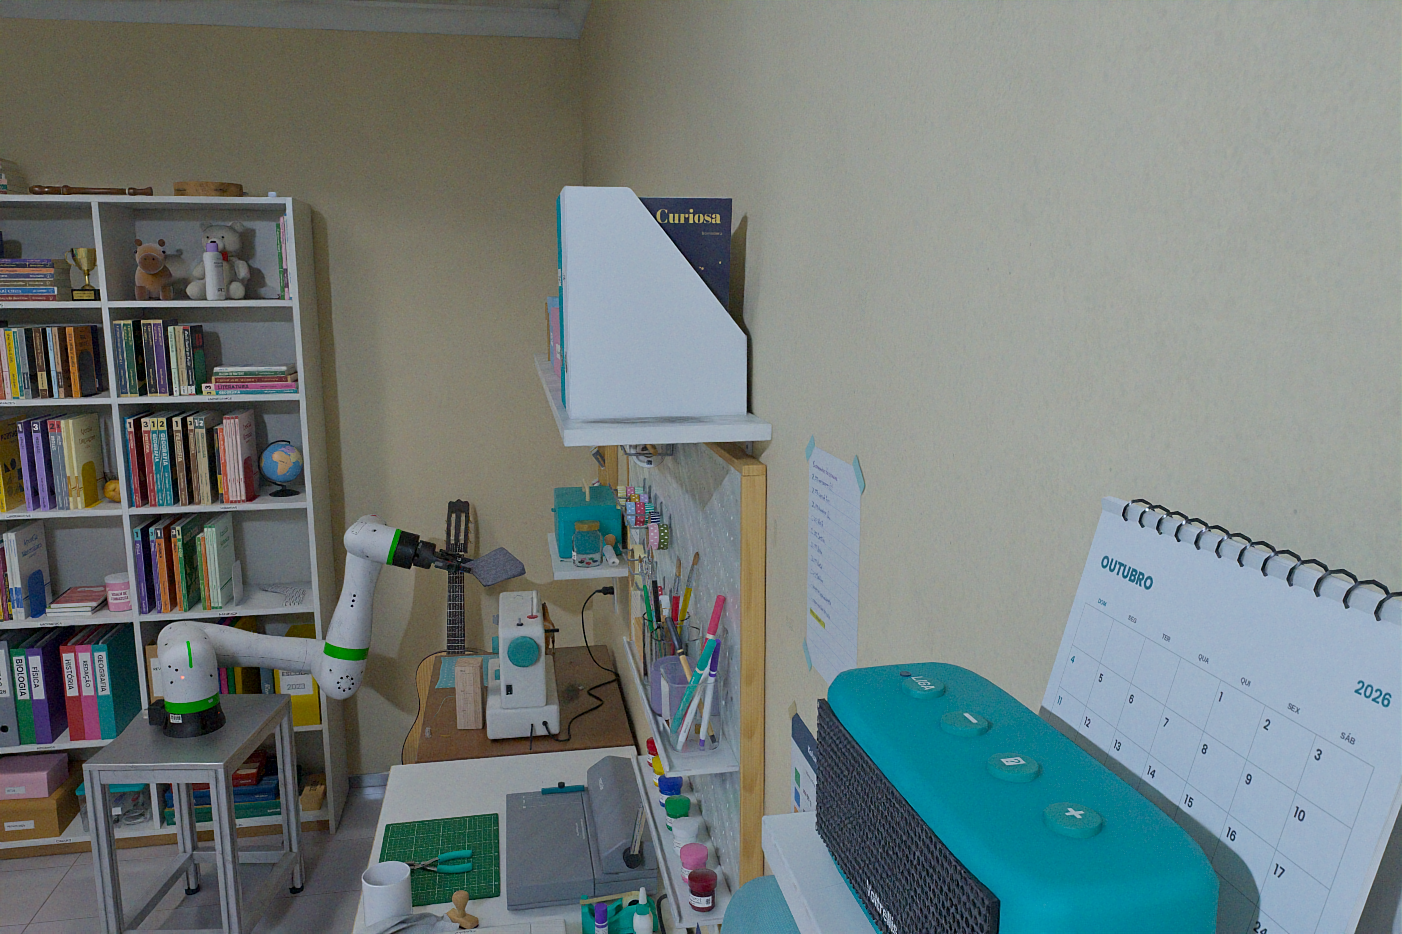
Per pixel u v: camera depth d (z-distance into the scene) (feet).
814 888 1.235
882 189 2.542
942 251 2.206
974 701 1.198
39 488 10.516
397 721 12.592
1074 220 1.691
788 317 3.432
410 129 11.505
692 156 5.055
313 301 11.385
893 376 2.513
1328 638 0.965
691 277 3.816
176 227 11.183
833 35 2.871
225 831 8.819
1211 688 1.095
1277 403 1.258
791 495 3.473
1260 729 1.019
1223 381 1.352
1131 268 1.542
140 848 11.277
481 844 6.632
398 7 11.073
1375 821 0.876
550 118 11.754
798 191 3.264
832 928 1.158
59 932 9.815
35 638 11.153
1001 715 1.159
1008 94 1.896
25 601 10.721
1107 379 1.614
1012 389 1.920
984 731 1.112
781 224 3.478
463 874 6.295
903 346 2.443
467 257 11.842
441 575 12.393
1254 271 1.288
